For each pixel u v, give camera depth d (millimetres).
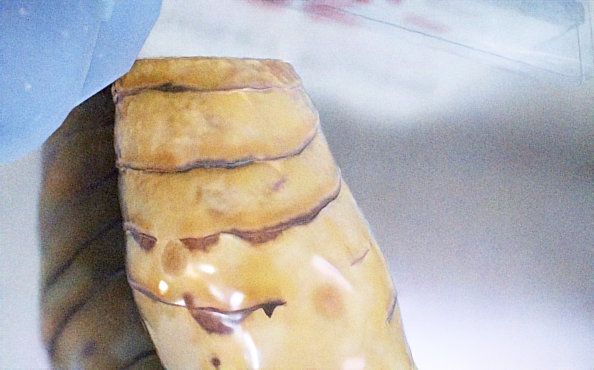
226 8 252
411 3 275
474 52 280
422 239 259
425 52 273
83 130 230
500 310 264
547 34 292
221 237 201
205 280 201
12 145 63
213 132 208
